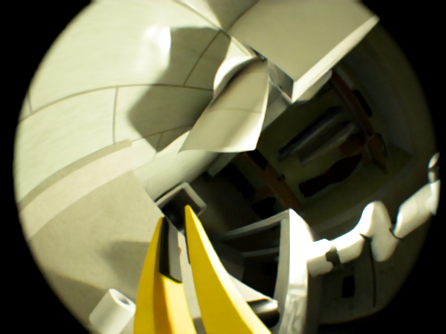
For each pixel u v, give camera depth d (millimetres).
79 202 101
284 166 1551
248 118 156
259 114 158
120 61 59
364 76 508
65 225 64
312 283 301
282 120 1337
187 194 794
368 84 530
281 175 1507
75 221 82
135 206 170
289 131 1349
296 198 1610
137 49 61
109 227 123
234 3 58
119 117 111
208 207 1227
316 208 1316
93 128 86
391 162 547
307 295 249
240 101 148
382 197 522
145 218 171
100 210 124
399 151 451
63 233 55
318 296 268
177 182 700
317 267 314
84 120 68
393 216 432
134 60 70
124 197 164
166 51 86
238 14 78
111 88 74
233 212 1385
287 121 1313
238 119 155
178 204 909
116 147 134
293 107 1211
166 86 134
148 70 93
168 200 788
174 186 725
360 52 315
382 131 673
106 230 117
